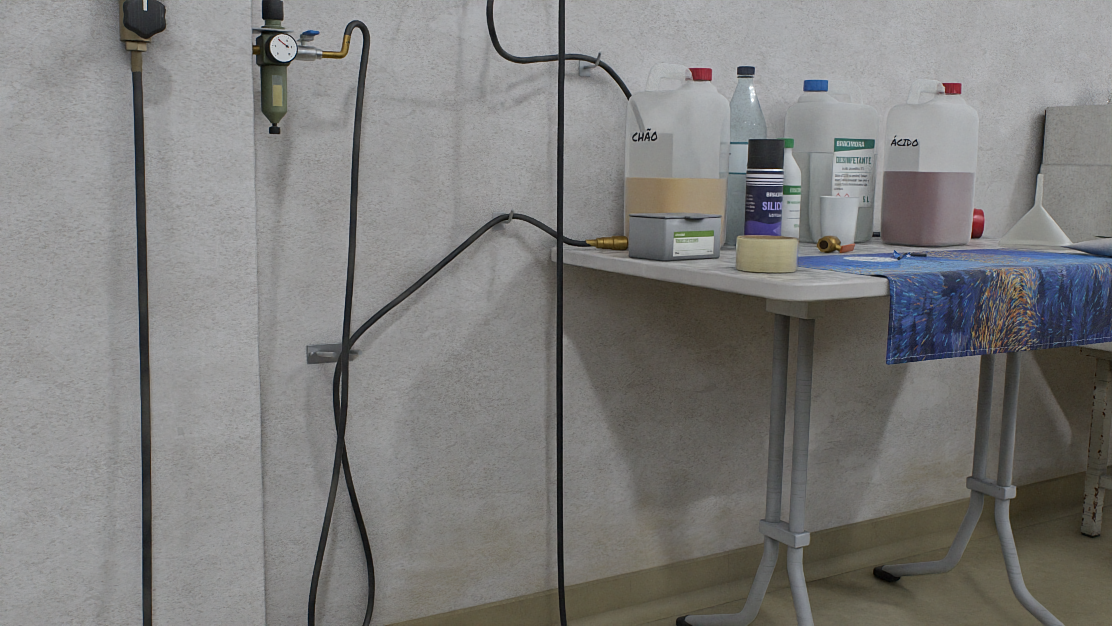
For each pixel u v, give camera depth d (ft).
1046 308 5.335
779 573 7.730
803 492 5.940
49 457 4.656
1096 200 8.195
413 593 6.248
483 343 6.273
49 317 4.585
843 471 7.967
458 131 6.017
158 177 4.740
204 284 4.903
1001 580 7.831
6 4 4.348
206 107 4.807
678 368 7.039
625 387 6.839
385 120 5.789
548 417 6.570
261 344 5.599
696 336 7.082
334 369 5.823
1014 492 6.908
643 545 7.081
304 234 5.641
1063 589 7.672
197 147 4.809
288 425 5.730
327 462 5.871
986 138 8.313
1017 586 6.844
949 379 8.453
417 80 5.853
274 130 5.074
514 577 6.593
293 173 5.569
